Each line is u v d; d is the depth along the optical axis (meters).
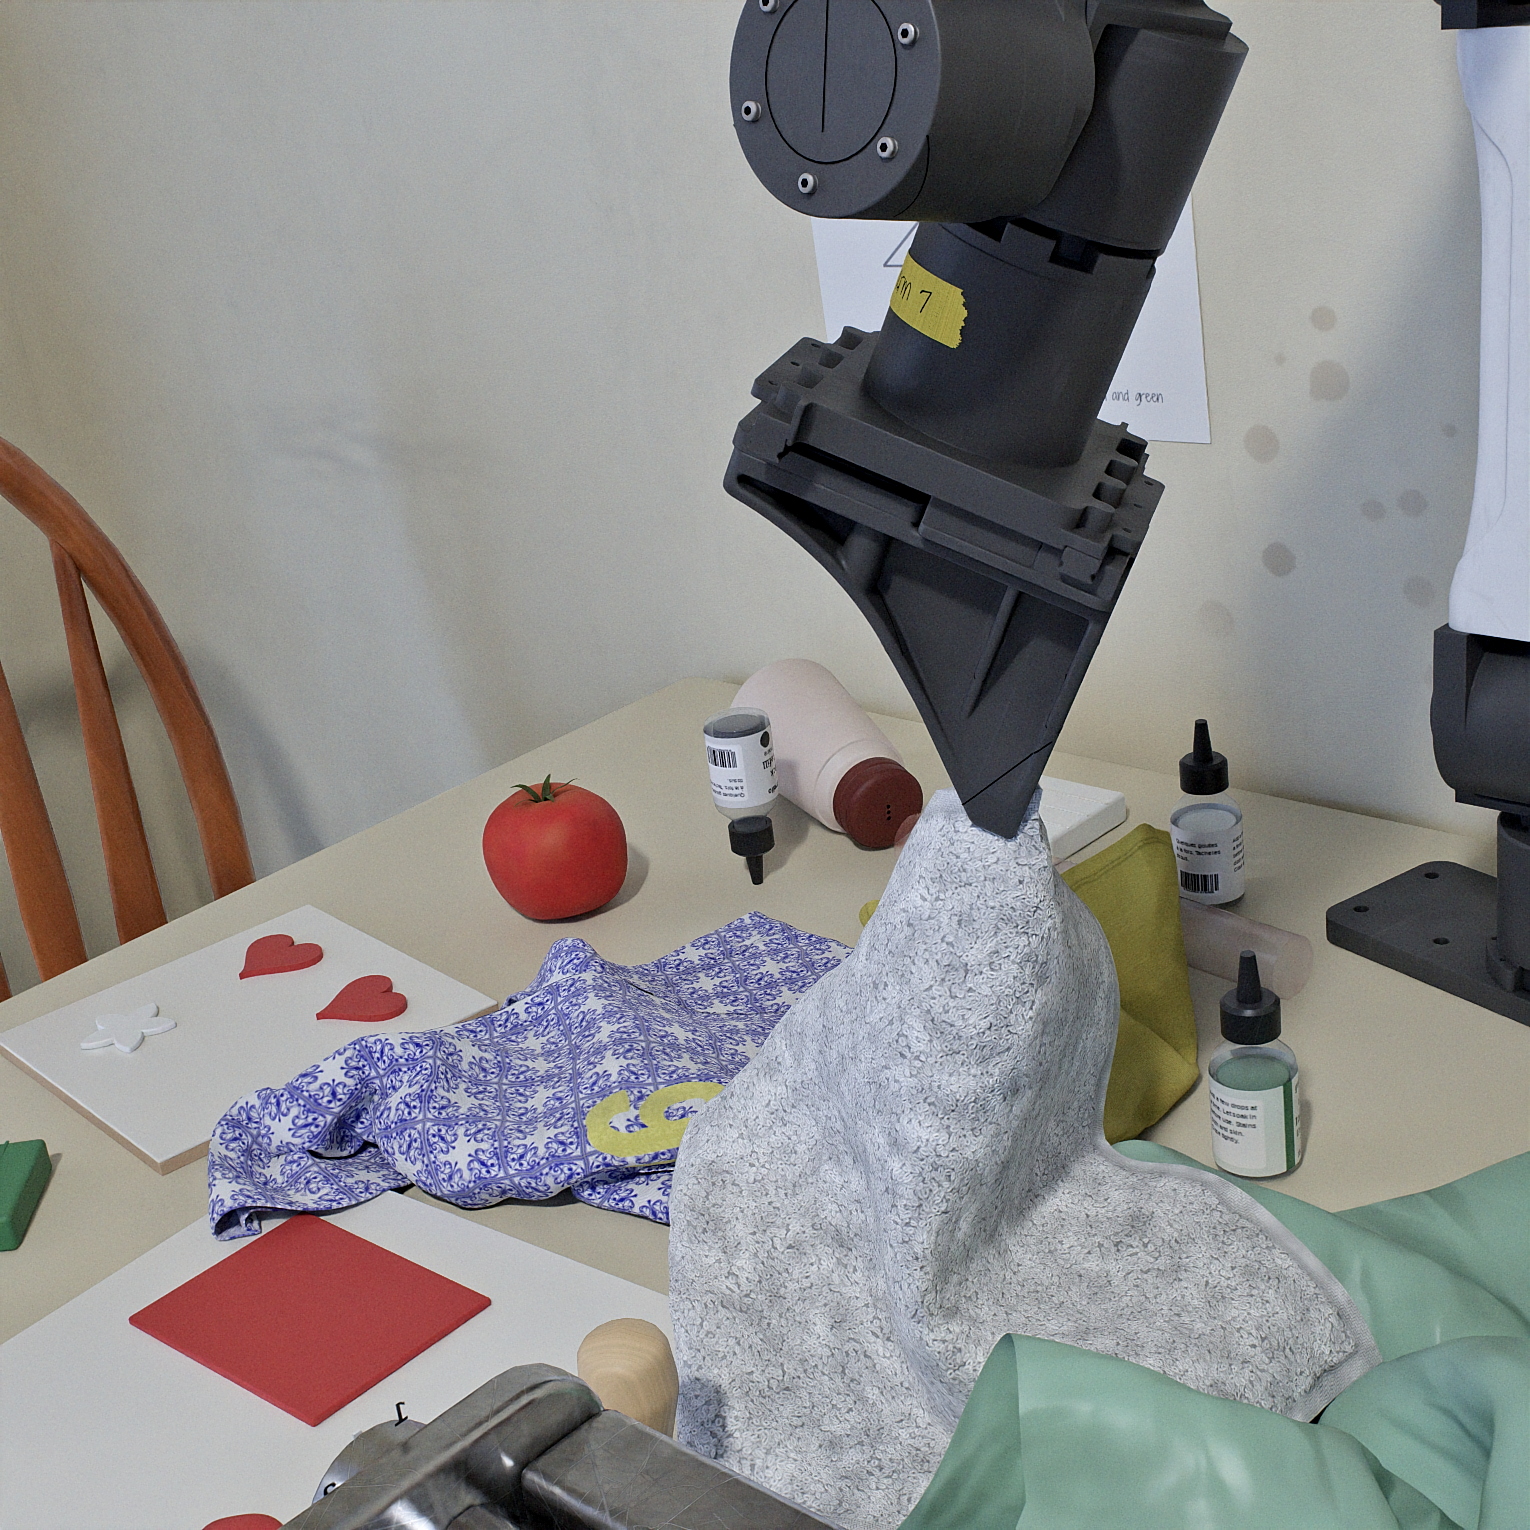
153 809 1.791
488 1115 0.806
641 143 1.186
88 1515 0.665
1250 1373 0.626
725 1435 0.633
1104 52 0.507
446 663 1.462
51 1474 0.685
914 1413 0.648
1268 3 0.925
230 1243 0.789
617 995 0.881
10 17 1.534
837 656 1.223
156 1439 0.694
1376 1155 0.769
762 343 1.179
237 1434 0.692
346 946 0.995
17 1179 0.831
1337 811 1.019
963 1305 0.626
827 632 1.222
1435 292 0.921
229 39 1.385
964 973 0.616
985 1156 0.622
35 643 1.722
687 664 1.307
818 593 1.216
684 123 1.161
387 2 1.278
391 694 1.516
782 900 1.002
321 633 1.546
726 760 0.986
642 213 1.204
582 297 1.257
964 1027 0.616
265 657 1.604
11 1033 0.956
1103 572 0.548
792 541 1.215
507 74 1.235
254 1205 0.784
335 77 1.331
